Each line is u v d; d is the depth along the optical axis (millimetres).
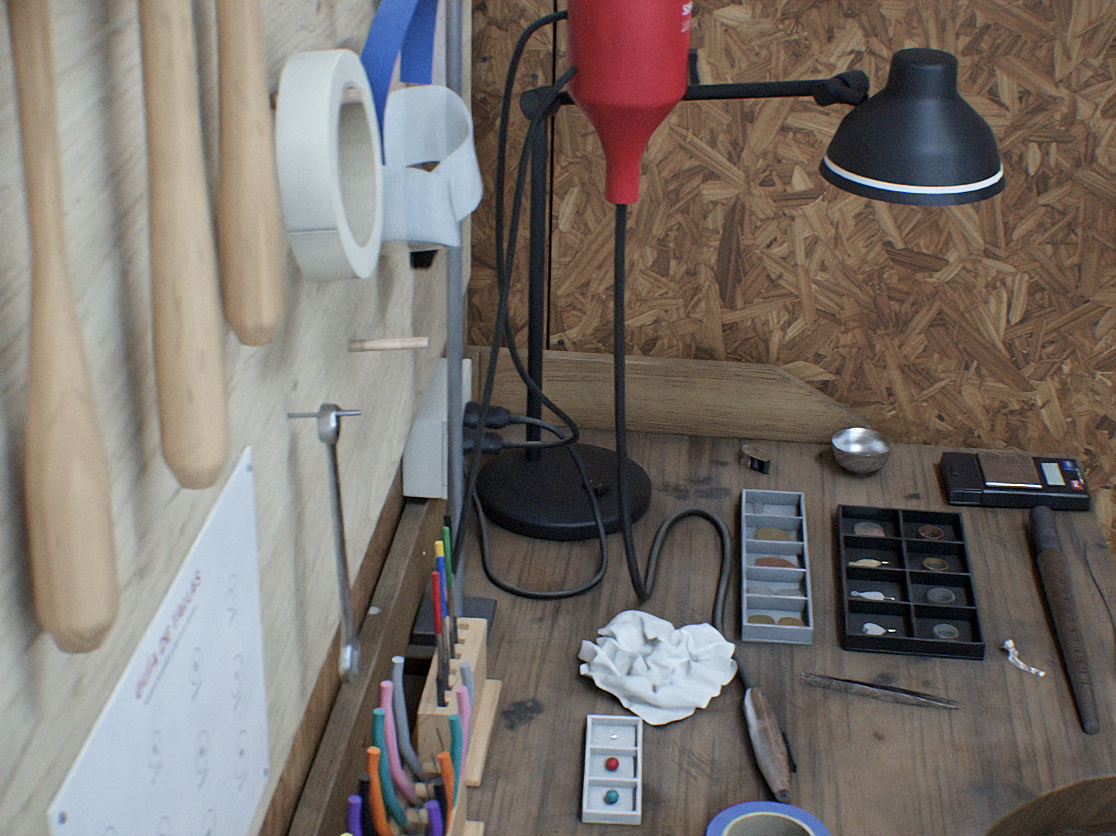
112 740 740
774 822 1286
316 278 929
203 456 736
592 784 1331
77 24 655
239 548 923
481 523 1644
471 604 1527
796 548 1622
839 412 1807
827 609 1555
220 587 892
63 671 684
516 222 1322
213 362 723
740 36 1714
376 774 1157
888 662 1487
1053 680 1470
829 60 1716
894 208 1771
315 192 882
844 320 1825
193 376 720
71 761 699
